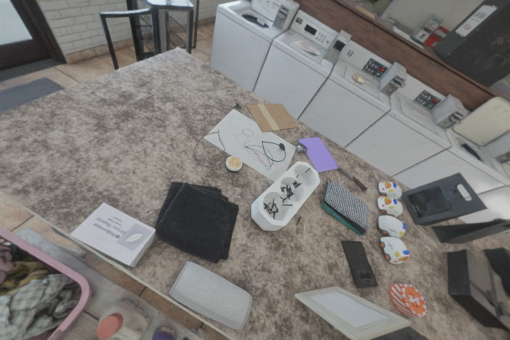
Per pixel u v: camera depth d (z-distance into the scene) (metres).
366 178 1.053
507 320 0.719
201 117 0.893
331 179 0.953
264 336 0.511
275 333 0.523
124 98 0.805
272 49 1.819
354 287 0.674
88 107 0.723
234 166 0.754
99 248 0.445
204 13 3.339
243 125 0.959
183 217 0.583
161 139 0.752
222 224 0.616
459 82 1.876
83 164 0.603
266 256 0.632
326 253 0.712
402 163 2.054
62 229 0.496
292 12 1.874
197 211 0.607
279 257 0.645
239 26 1.819
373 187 1.029
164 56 1.064
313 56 1.836
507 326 0.703
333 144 1.133
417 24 4.434
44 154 0.582
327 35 2.000
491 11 1.558
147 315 0.754
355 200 0.856
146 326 0.684
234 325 0.456
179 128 0.813
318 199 0.849
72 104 0.708
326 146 1.097
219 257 0.564
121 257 0.450
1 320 0.461
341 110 1.947
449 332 0.698
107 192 0.581
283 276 0.614
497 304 0.736
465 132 2.014
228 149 0.837
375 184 1.050
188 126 0.836
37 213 0.497
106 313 0.612
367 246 0.794
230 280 0.558
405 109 1.861
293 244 0.688
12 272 0.605
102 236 0.460
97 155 0.633
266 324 0.528
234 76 2.215
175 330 0.775
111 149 0.661
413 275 0.789
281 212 0.722
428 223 0.973
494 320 0.720
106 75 0.844
